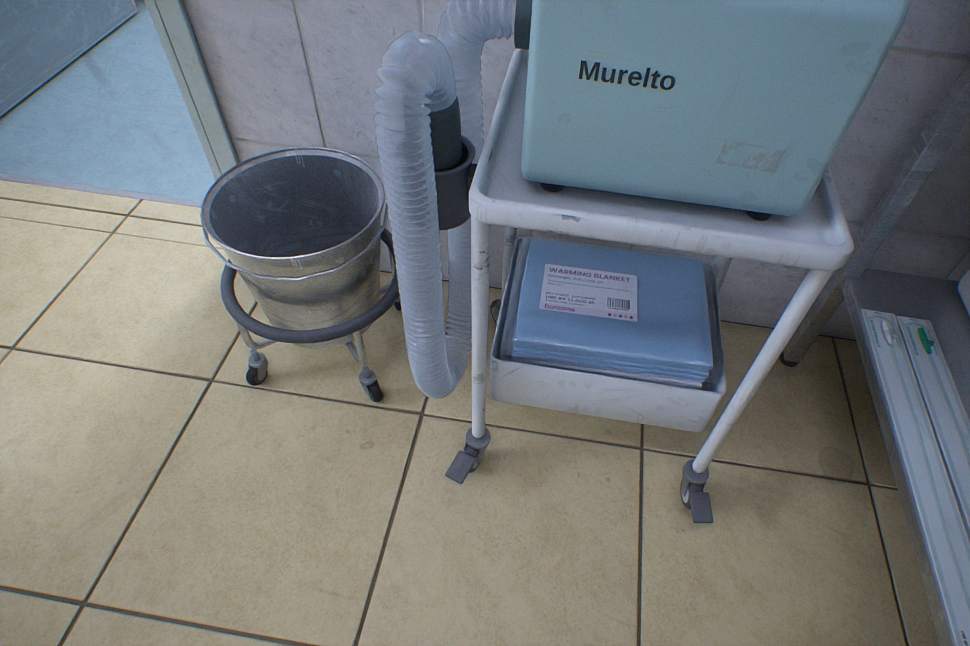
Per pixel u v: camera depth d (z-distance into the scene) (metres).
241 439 1.075
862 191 1.020
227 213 0.982
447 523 0.995
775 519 1.025
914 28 0.817
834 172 1.001
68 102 1.736
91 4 1.907
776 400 1.184
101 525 0.965
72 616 0.878
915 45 0.833
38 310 1.240
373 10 0.915
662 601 0.931
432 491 1.030
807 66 0.494
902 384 0.892
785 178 0.576
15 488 0.997
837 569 0.975
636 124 0.558
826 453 1.112
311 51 0.981
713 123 0.545
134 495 1.000
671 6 0.476
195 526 0.972
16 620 0.871
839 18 0.464
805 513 1.035
